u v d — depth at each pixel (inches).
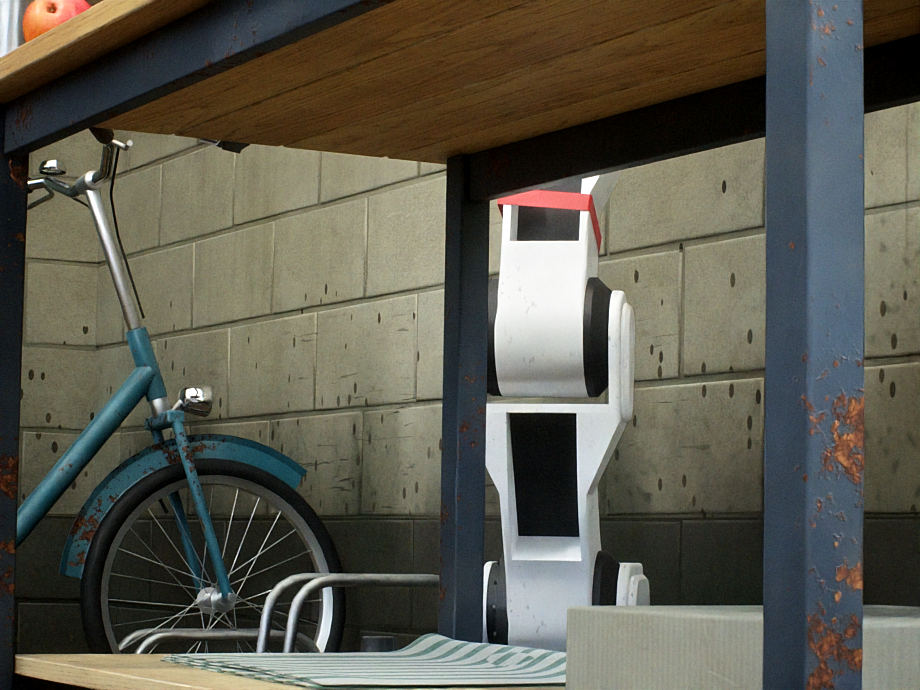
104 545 151.67
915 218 114.21
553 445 107.63
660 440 132.39
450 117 88.08
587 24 71.77
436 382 155.61
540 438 107.57
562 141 90.02
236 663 77.81
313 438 171.40
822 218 43.31
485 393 95.99
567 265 106.34
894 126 115.99
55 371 210.13
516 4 69.23
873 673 50.72
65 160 211.99
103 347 210.92
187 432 192.35
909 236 114.52
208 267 190.42
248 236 183.89
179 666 80.84
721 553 126.62
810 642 42.49
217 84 82.21
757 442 124.43
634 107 85.40
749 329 125.63
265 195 181.47
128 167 207.98
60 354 210.49
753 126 79.25
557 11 70.06
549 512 109.26
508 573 108.50
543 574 108.23
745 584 124.23
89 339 212.05
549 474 108.35
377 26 72.52
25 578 207.26
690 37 73.33
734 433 126.28
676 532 130.49
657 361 133.12
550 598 108.52
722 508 126.81
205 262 191.03
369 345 164.53
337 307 169.65
